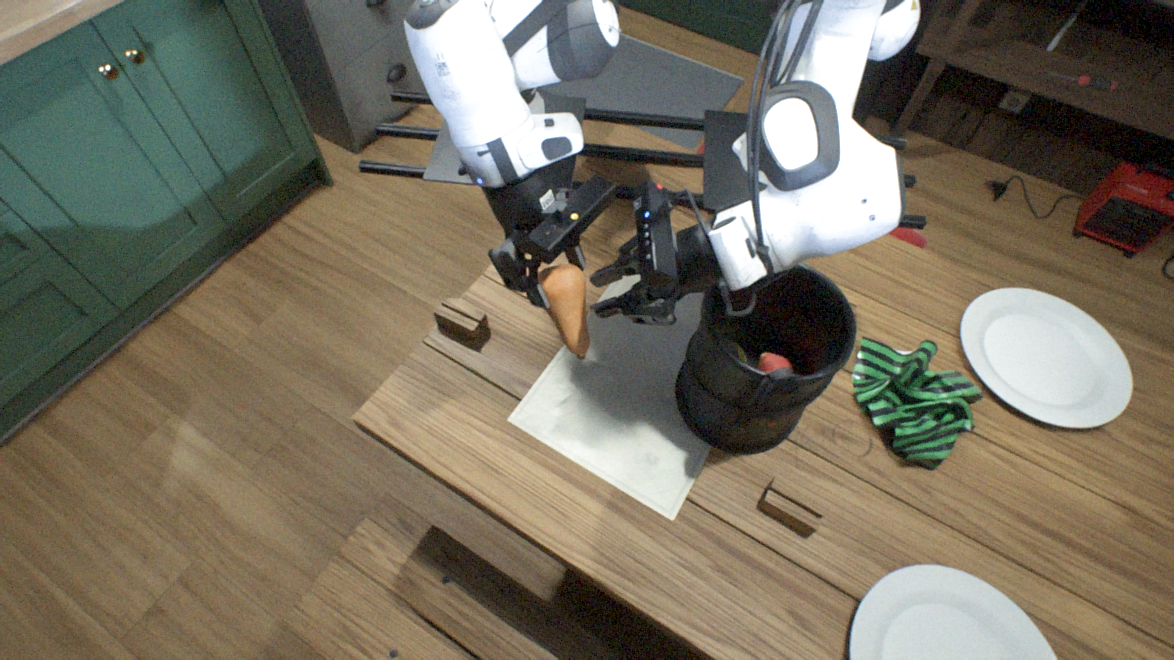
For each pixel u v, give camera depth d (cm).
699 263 66.7
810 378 75.4
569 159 125.9
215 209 189.5
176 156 171.0
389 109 237.8
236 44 171.7
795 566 86.6
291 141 202.2
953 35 198.3
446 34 55.7
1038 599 85.1
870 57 97.0
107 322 176.2
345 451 173.3
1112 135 215.6
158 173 169.7
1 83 130.6
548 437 96.0
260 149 194.4
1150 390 103.2
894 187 57.7
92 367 185.5
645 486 92.2
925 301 112.0
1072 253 219.4
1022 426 99.1
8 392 161.5
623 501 91.0
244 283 203.5
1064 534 89.9
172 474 168.6
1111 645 82.2
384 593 111.2
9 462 169.3
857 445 96.6
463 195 227.3
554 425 97.1
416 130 130.4
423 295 202.7
